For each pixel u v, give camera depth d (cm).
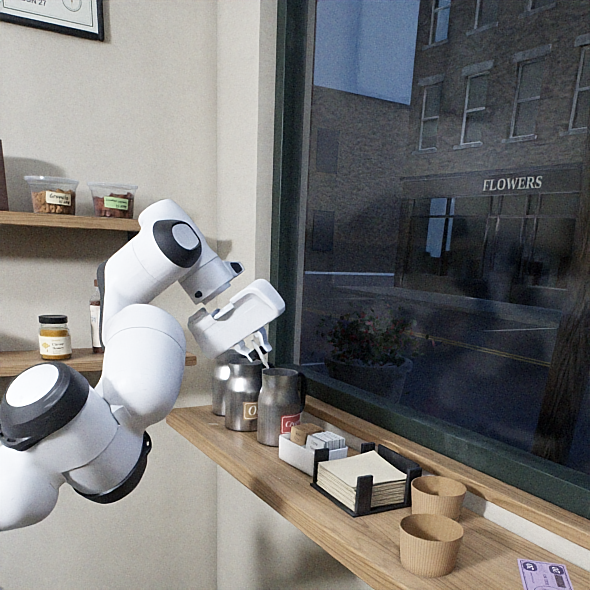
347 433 134.4
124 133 157.6
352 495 99.9
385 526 96.9
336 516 99.4
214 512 207.3
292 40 143.9
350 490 100.6
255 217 157.2
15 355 153.8
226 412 140.6
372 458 111.5
